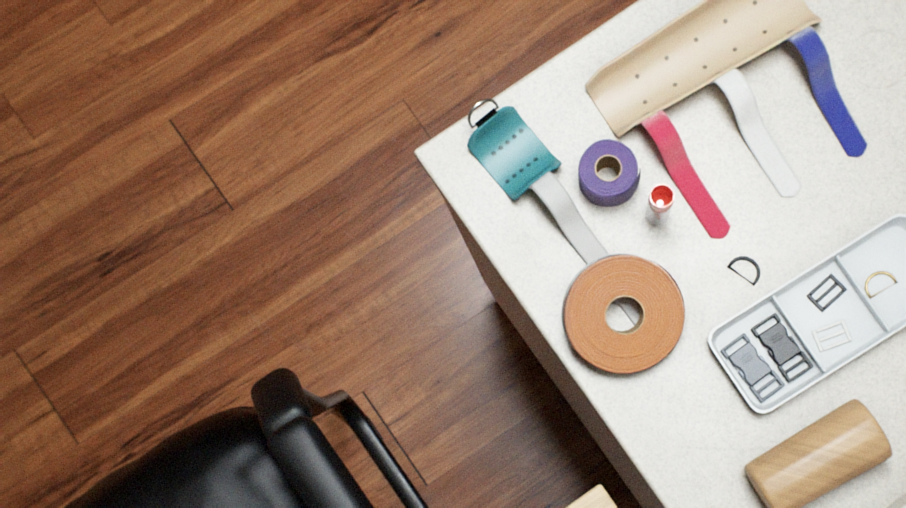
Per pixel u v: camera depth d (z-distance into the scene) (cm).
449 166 142.2
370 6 238.1
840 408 134.1
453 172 142.1
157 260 233.1
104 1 238.8
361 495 157.6
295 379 168.3
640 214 141.3
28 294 232.7
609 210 141.4
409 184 234.1
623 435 138.5
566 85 143.1
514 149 142.1
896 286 139.6
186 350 231.1
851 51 143.1
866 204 141.1
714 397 138.8
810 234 140.8
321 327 231.2
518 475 227.6
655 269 135.9
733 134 142.2
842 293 139.2
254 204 234.1
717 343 139.1
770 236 140.8
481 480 227.6
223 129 235.8
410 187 234.0
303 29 237.8
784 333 138.1
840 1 143.8
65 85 237.1
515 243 141.1
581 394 152.3
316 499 156.2
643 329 136.5
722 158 141.9
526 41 236.9
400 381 229.9
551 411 228.9
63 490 228.5
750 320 139.3
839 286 139.4
